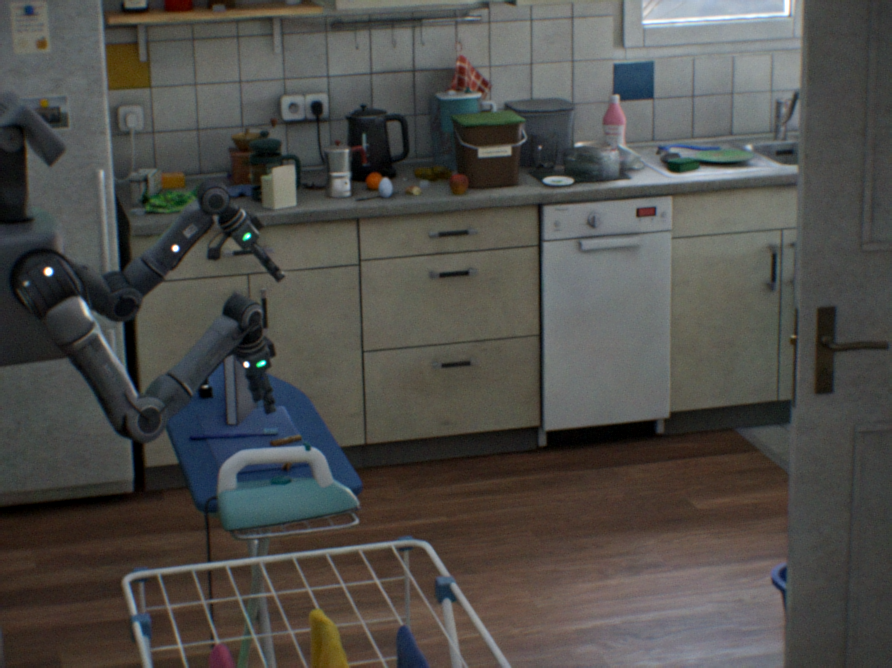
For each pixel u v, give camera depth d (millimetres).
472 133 6430
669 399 6758
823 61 4091
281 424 4397
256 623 5479
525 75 6960
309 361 6430
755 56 7155
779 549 5897
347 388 6487
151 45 6611
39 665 5256
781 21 7158
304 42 6735
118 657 5292
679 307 6706
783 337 6833
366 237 6369
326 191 6430
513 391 6636
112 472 6269
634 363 6688
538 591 5644
